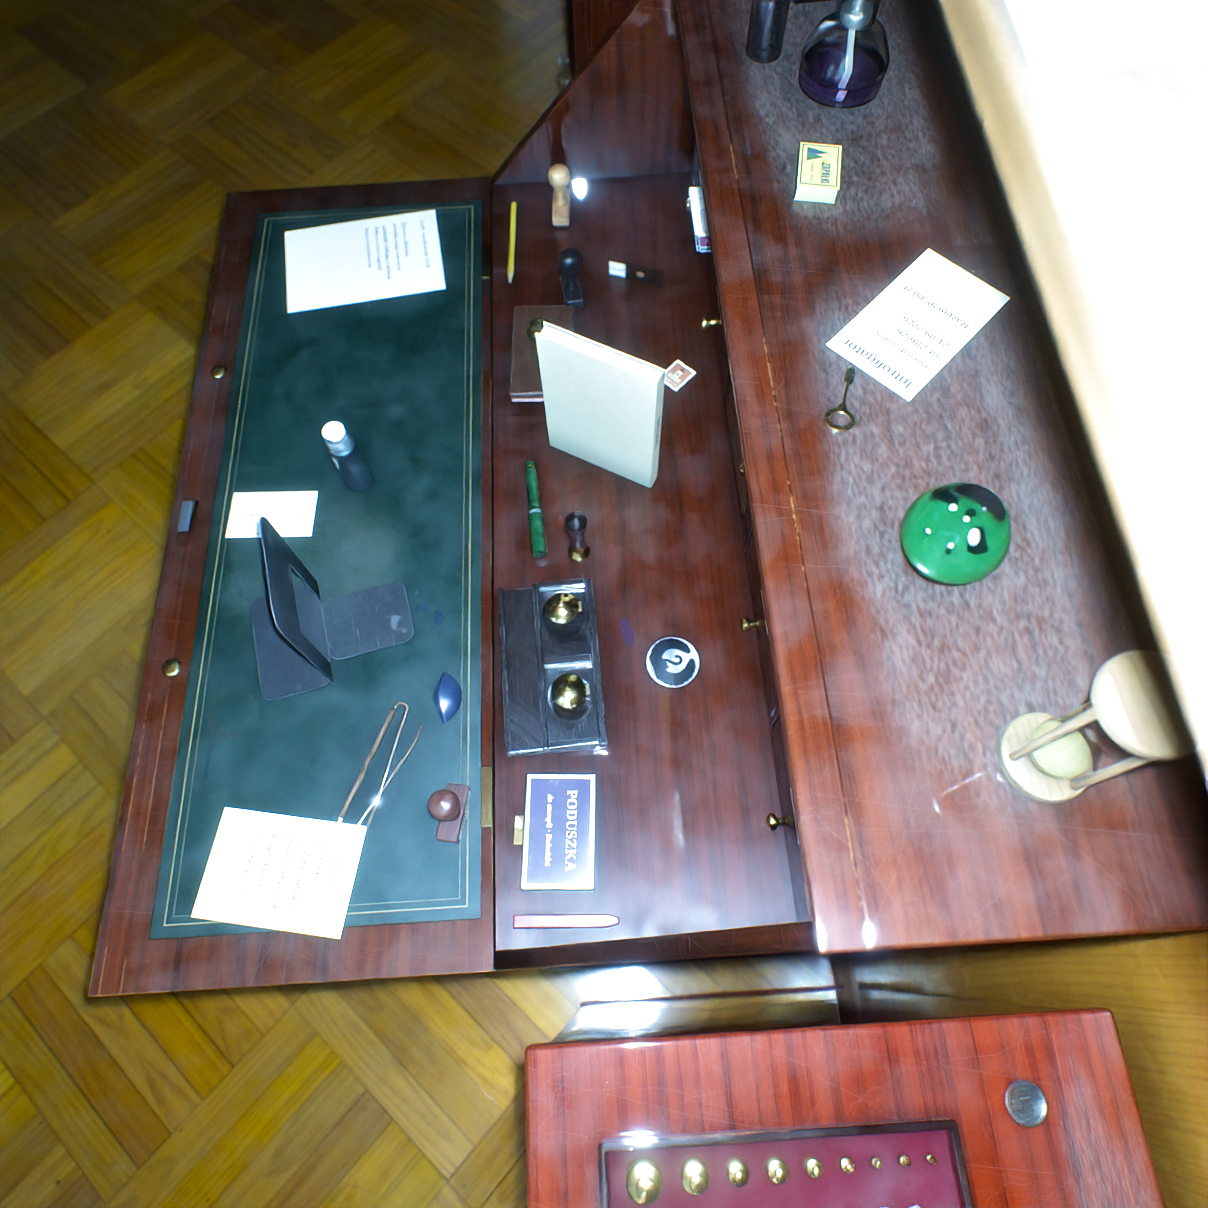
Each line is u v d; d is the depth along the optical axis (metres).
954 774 0.526
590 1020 0.944
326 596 0.935
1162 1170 0.624
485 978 1.468
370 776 0.852
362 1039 1.432
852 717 0.541
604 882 0.807
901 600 0.574
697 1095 0.613
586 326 1.083
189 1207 1.339
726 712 0.873
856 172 0.741
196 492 0.994
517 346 1.033
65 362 2.031
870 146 0.754
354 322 1.093
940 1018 0.635
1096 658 0.555
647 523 0.965
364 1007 1.452
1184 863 0.502
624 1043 0.628
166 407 1.973
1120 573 0.580
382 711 0.880
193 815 0.840
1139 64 0.238
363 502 0.983
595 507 0.975
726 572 0.938
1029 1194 0.586
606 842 0.822
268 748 0.867
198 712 0.884
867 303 0.680
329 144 2.327
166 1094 1.403
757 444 0.627
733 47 0.811
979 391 0.644
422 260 1.133
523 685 0.876
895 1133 0.596
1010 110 0.240
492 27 2.522
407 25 2.532
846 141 0.757
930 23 0.822
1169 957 0.602
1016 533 0.594
